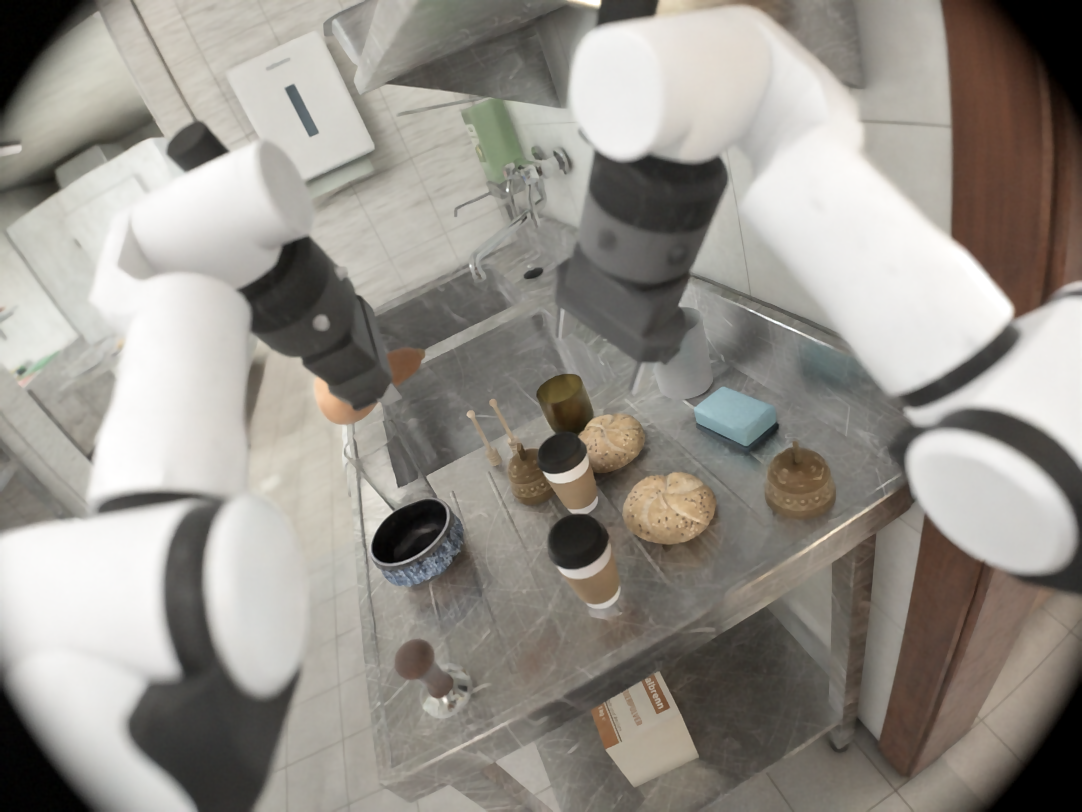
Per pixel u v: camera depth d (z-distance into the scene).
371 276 1.701
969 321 0.217
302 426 3.291
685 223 0.319
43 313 5.108
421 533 0.750
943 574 0.600
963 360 0.222
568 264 0.442
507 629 0.602
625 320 0.404
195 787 0.142
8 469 1.459
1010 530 0.192
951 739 0.919
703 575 0.571
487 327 1.312
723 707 1.022
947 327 0.221
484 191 1.702
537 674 0.544
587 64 0.257
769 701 0.999
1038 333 0.210
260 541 0.194
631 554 0.626
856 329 0.251
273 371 4.351
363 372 0.472
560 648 0.560
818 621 1.065
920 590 0.659
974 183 0.357
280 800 1.371
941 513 0.227
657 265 0.345
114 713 0.137
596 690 0.526
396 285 1.740
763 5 0.354
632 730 0.850
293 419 3.426
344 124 1.383
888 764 0.989
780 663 1.051
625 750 0.861
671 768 0.954
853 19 0.380
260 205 0.303
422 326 1.761
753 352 0.767
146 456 0.218
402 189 1.616
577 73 0.265
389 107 1.501
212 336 0.267
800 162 0.240
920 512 0.616
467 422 1.384
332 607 1.940
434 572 0.658
